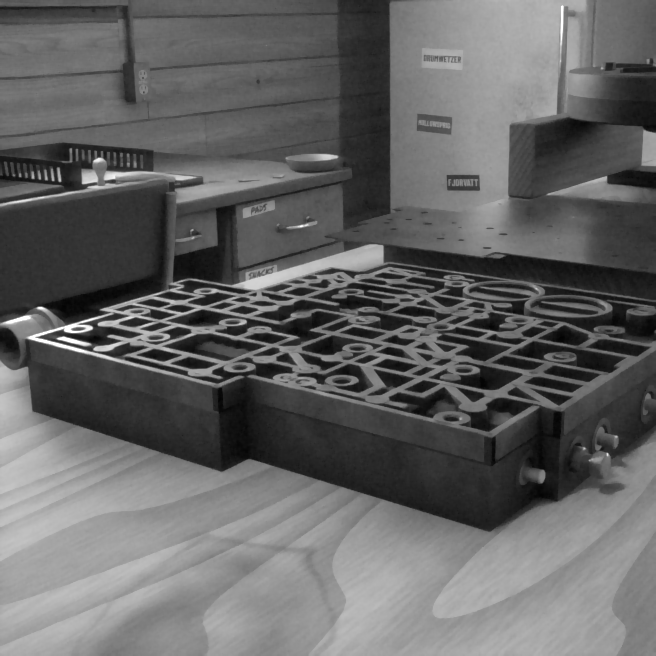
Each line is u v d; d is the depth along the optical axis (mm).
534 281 822
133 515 484
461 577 425
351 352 566
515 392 509
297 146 3591
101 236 2003
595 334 587
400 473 484
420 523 470
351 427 496
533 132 1139
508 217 950
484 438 452
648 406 558
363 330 609
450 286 698
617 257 787
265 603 409
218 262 2463
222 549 451
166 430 547
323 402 503
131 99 2954
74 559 446
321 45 3607
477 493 460
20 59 2688
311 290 700
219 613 403
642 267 758
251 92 3371
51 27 2747
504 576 425
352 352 566
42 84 2751
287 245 2557
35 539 464
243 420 536
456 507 469
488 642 380
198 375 534
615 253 800
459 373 529
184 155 2990
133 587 423
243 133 3371
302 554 445
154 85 3050
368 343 583
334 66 3679
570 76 1173
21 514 487
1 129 2676
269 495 501
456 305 652
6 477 527
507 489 468
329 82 3670
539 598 408
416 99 3444
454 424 463
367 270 746
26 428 590
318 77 3620
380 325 627
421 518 475
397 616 398
